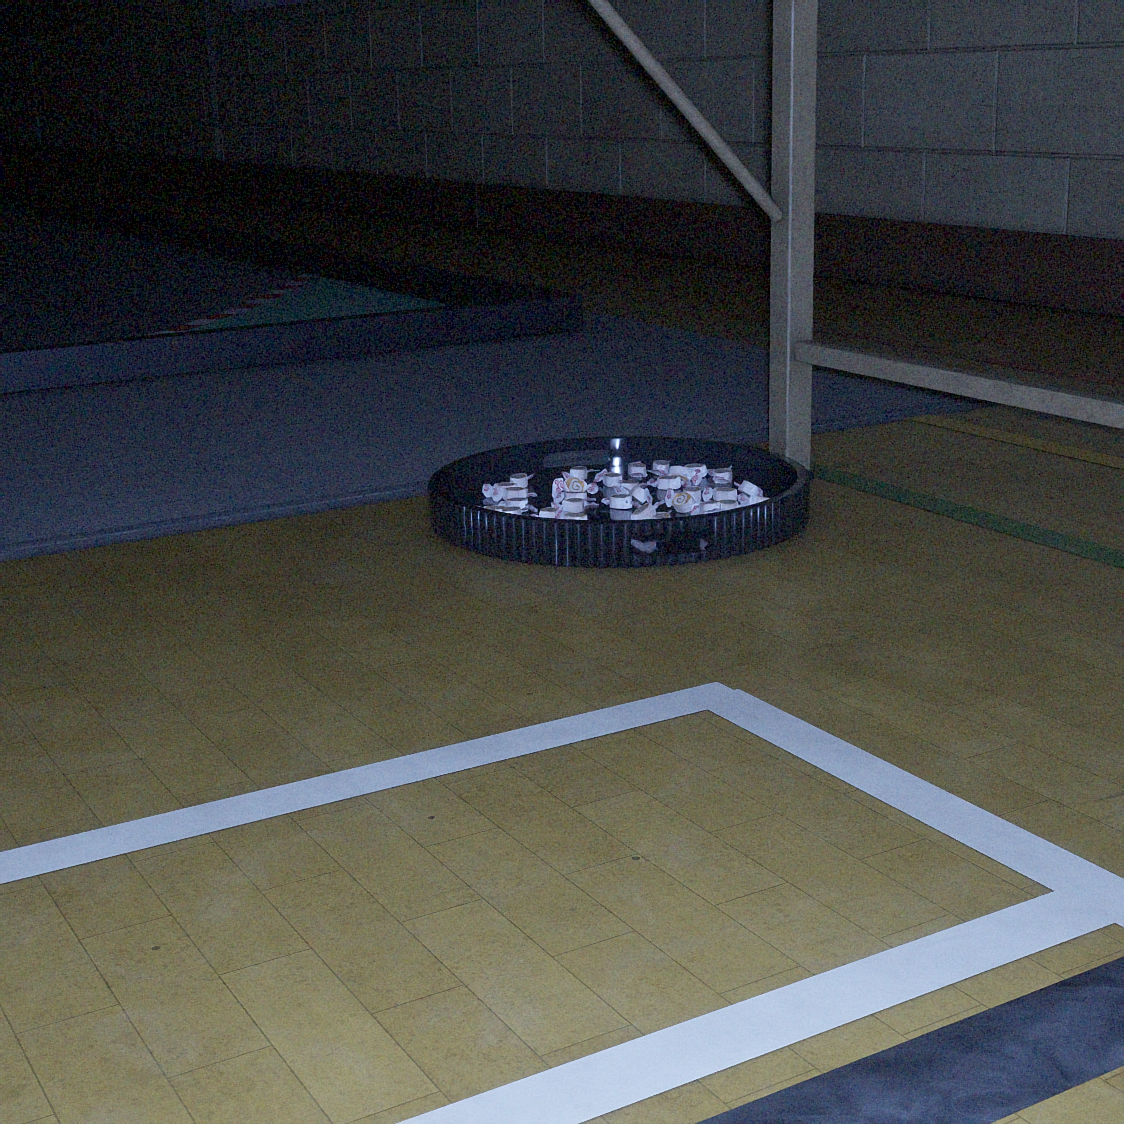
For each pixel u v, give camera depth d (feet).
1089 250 11.660
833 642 5.155
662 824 3.936
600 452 7.749
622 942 3.405
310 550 6.308
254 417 8.756
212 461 7.759
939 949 3.342
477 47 18.905
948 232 12.823
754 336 11.129
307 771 4.287
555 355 10.465
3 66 38.297
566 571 5.961
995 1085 2.870
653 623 5.375
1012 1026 3.028
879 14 13.193
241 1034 3.109
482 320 11.040
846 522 6.514
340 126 22.524
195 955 3.395
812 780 4.159
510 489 6.792
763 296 13.088
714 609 5.500
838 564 5.965
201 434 8.363
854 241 13.778
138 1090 2.944
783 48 6.695
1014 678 4.816
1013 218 12.315
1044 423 8.219
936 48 12.722
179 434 8.376
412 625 5.413
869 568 5.908
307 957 3.377
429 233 19.106
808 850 3.786
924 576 5.800
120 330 11.992
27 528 6.657
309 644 5.254
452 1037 3.083
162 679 4.977
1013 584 5.687
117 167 31.550
